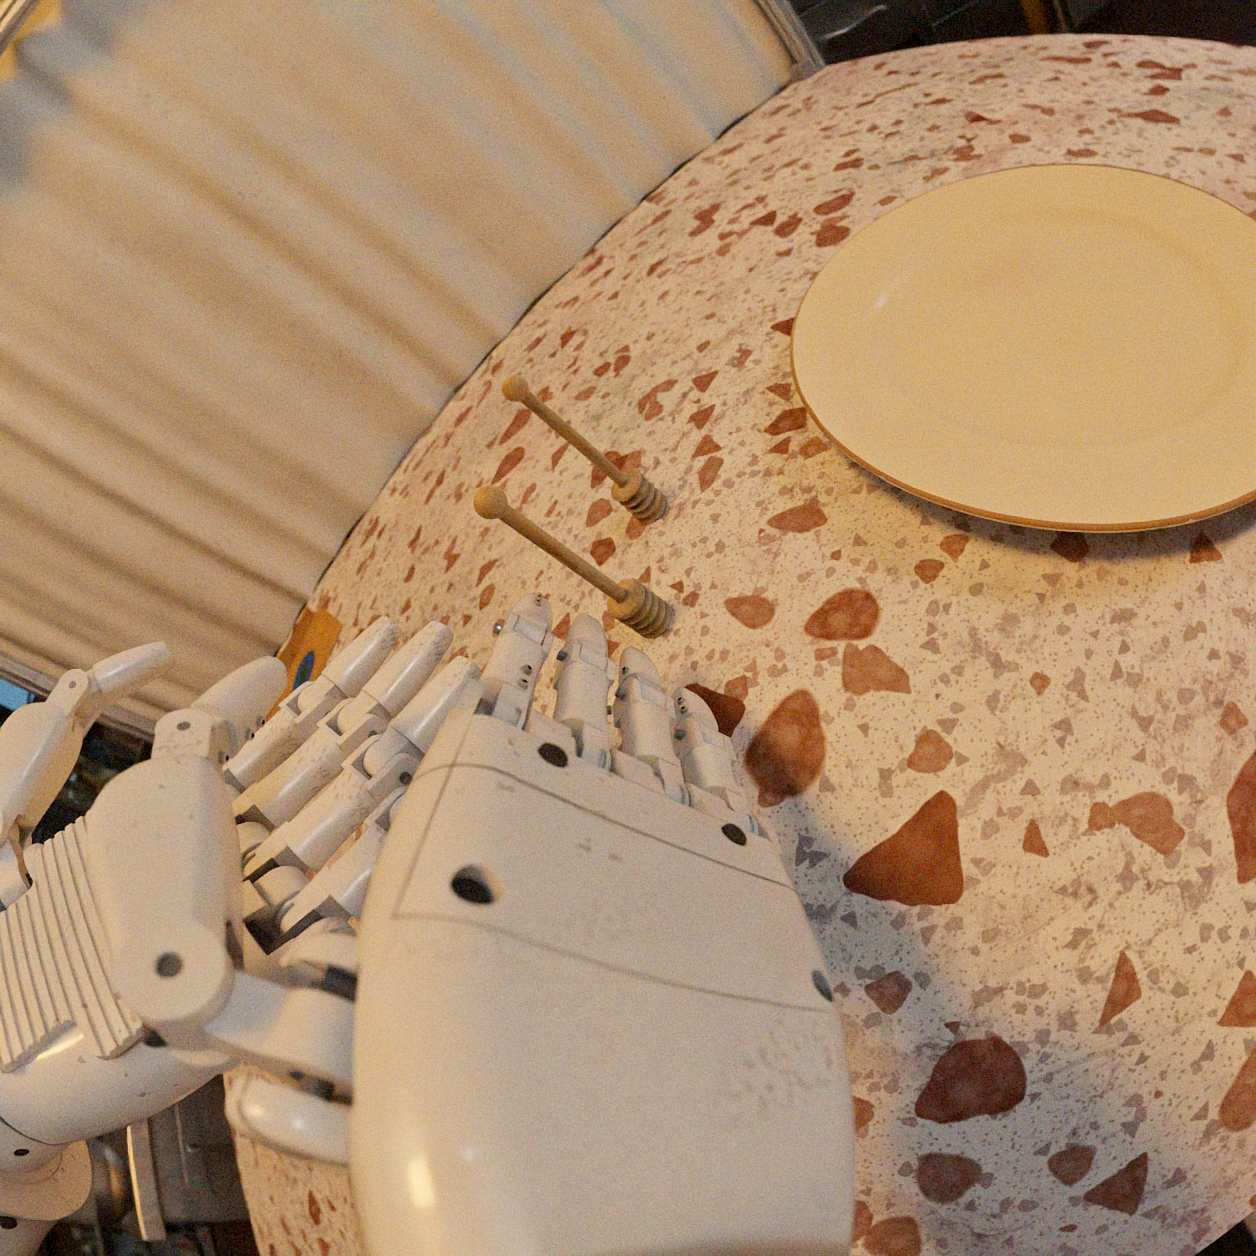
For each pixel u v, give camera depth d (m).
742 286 0.336
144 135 0.275
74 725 0.104
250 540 0.632
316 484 0.634
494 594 0.358
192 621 0.644
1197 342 0.116
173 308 0.422
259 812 0.116
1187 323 0.120
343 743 0.132
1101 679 0.124
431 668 0.155
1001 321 0.182
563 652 0.153
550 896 0.058
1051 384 0.159
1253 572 0.094
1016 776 0.131
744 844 0.098
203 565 0.611
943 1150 0.089
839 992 0.135
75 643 0.548
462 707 0.093
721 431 0.282
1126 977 0.084
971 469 0.162
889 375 0.209
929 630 0.169
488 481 0.447
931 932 0.128
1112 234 0.151
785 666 0.201
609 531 0.306
